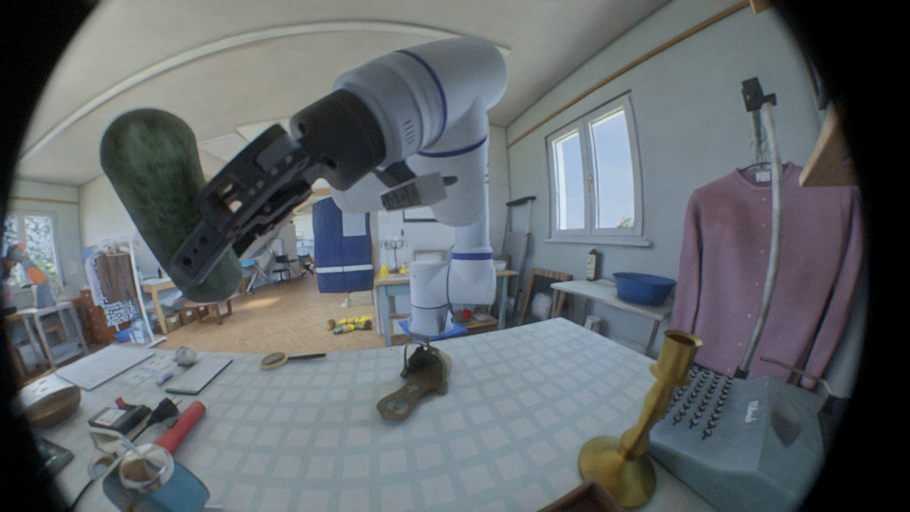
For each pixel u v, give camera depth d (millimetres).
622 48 609
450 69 124
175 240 65
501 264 1669
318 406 288
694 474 77
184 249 64
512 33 797
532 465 182
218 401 238
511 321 1966
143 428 109
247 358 396
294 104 1352
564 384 324
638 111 709
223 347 1540
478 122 181
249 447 176
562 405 274
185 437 141
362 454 209
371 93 104
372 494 155
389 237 2017
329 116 100
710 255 325
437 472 188
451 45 123
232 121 1259
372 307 3089
